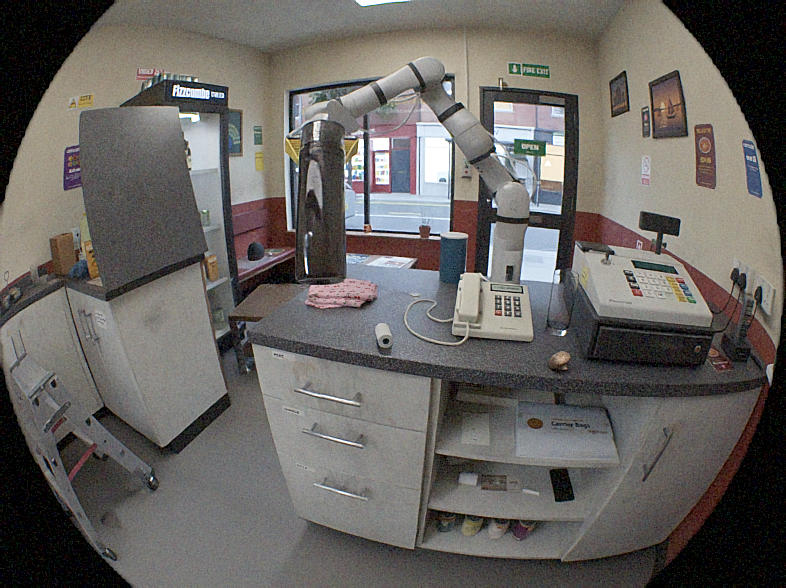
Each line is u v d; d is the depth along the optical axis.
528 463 0.746
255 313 2.073
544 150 2.730
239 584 0.809
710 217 0.951
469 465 1.045
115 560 0.590
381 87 0.793
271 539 1.057
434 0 2.004
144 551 0.783
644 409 0.620
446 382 0.846
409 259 3.200
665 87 1.139
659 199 1.495
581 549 0.769
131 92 1.698
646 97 1.452
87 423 0.876
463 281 0.867
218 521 1.090
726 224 0.816
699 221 1.056
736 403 0.475
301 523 1.156
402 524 0.922
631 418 0.681
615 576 0.690
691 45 0.616
